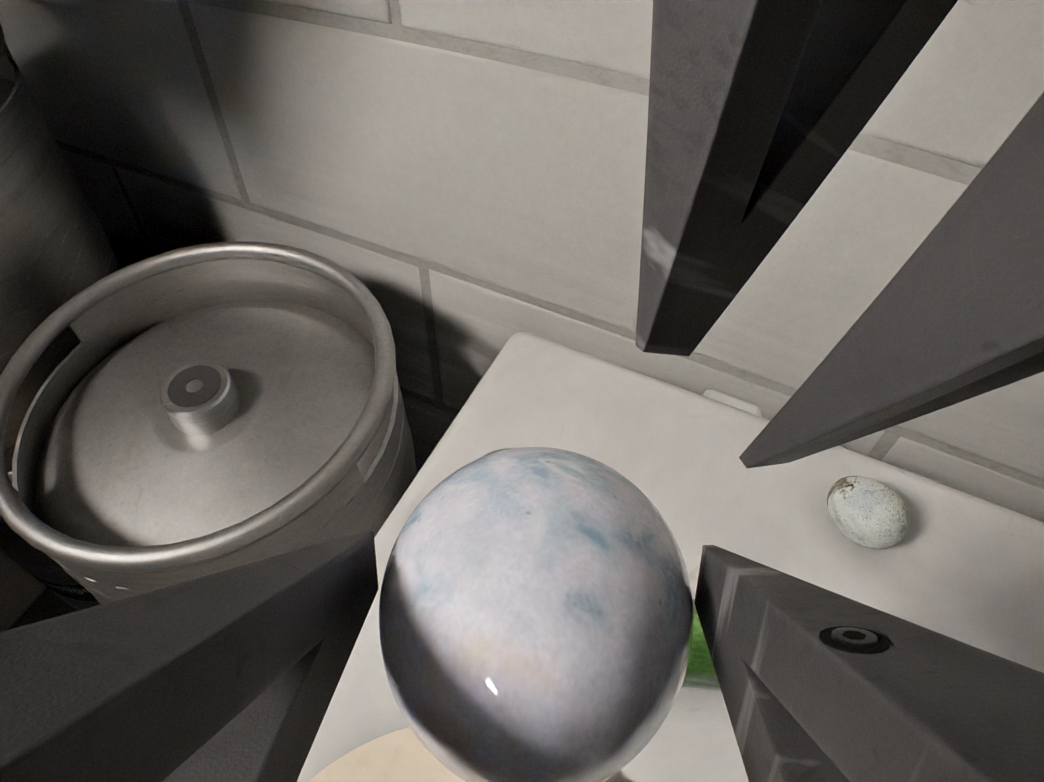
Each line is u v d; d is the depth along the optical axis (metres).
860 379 0.056
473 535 0.079
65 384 0.644
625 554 0.079
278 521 0.480
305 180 0.714
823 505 0.432
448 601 0.074
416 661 0.074
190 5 0.606
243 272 0.706
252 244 0.671
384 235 0.722
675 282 0.075
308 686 0.075
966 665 0.051
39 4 0.696
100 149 0.850
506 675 0.066
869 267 0.495
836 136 0.074
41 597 1.237
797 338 0.572
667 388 0.493
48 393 0.622
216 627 0.057
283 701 0.072
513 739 0.065
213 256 0.672
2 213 0.582
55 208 0.648
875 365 0.054
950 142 0.406
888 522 0.383
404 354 0.871
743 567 0.080
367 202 0.696
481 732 0.066
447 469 0.446
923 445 0.592
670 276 0.073
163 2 0.617
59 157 0.678
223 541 0.466
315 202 0.733
